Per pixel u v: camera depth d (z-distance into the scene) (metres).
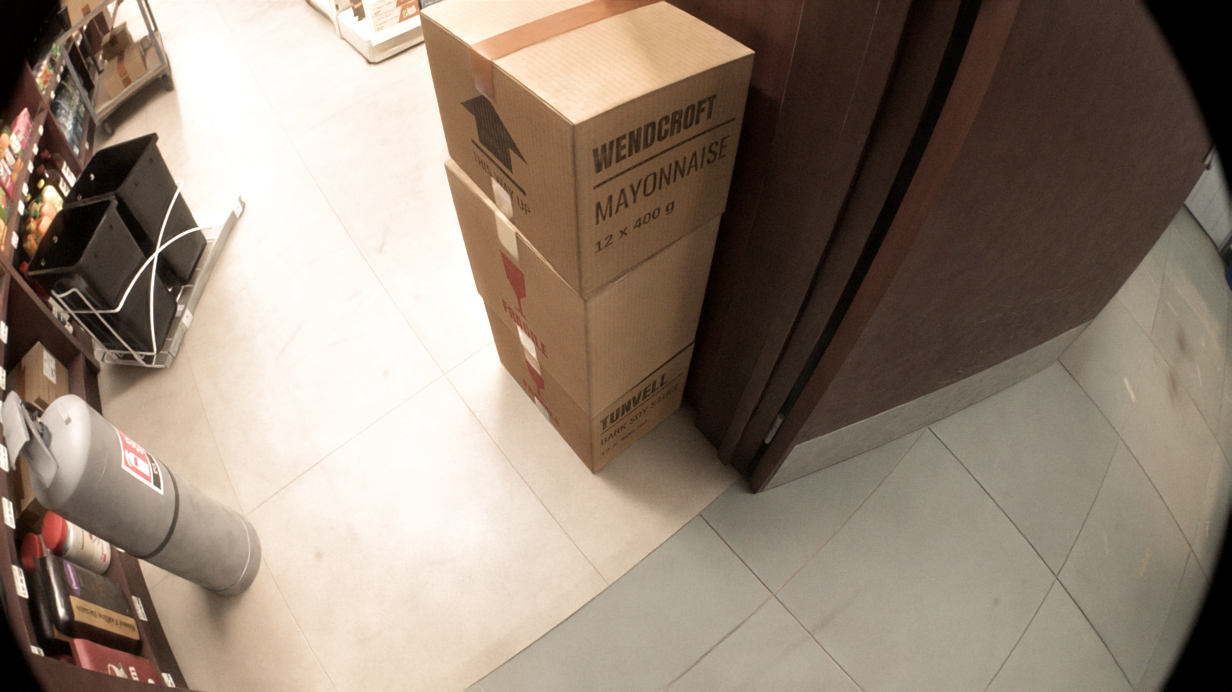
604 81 0.533
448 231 1.577
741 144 0.721
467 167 0.813
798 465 1.115
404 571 1.130
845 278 0.668
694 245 0.815
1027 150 0.450
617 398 1.018
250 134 1.880
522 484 1.229
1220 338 1.422
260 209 1.659
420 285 1.486
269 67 2.146
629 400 1.067
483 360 1.376
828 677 1.011
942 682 0.976
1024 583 1.066
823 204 0.615
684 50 0.566
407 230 1.583
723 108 0.616
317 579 1.110
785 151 0.630
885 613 1.070
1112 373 1.345
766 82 0.619
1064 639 0.975
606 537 1.173
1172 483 1.138
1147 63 0.352
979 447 1.249
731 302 0.907
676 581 1.126
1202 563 0.978
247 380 1.349
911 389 0.963
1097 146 0.473
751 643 1.058
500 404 1.321
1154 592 0.979
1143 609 0.962
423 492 1.217
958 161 0.441
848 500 1.200
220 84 2.129
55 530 0.804
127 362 1.346
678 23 0.598
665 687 1.022
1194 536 1.036
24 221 1.539
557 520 1.191
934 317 0.720
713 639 1.065
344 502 1.200
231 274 1.528
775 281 0.787
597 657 1.051
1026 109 0.396
